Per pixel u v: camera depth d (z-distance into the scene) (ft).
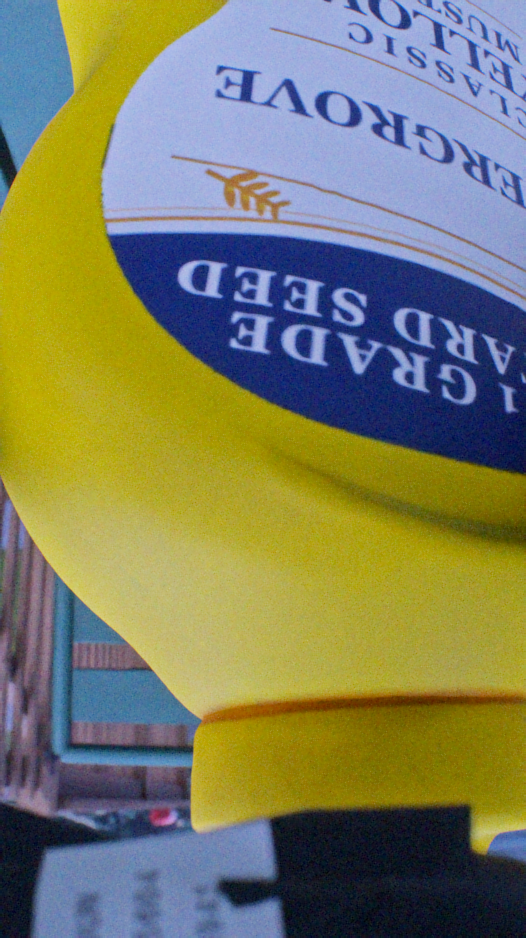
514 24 0.397
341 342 0.264
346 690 0.252
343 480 0.244
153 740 14.586
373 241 0.285
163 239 0.271
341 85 0.312
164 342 0.255
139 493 0.248
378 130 0.308
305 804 0.243
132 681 2.835
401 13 0.346
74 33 0.410
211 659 0.268
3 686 5.883
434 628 0.244
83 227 0.272
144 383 0.249
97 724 10.161
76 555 0.285
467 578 0.241
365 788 0.240
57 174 0.281
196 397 0.248
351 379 0.259
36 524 0.299
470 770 0.244
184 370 0.252
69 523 0.275
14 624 14.650
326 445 0.248
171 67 0.299
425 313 0.279
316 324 0.265
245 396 0.250
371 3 0.340
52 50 0.633
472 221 0.309
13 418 0.278
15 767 6.045
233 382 0.252
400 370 0.266
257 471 0.241
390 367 0.265
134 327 0.257
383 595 0.241
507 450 0.269
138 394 0.248
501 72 0.367
